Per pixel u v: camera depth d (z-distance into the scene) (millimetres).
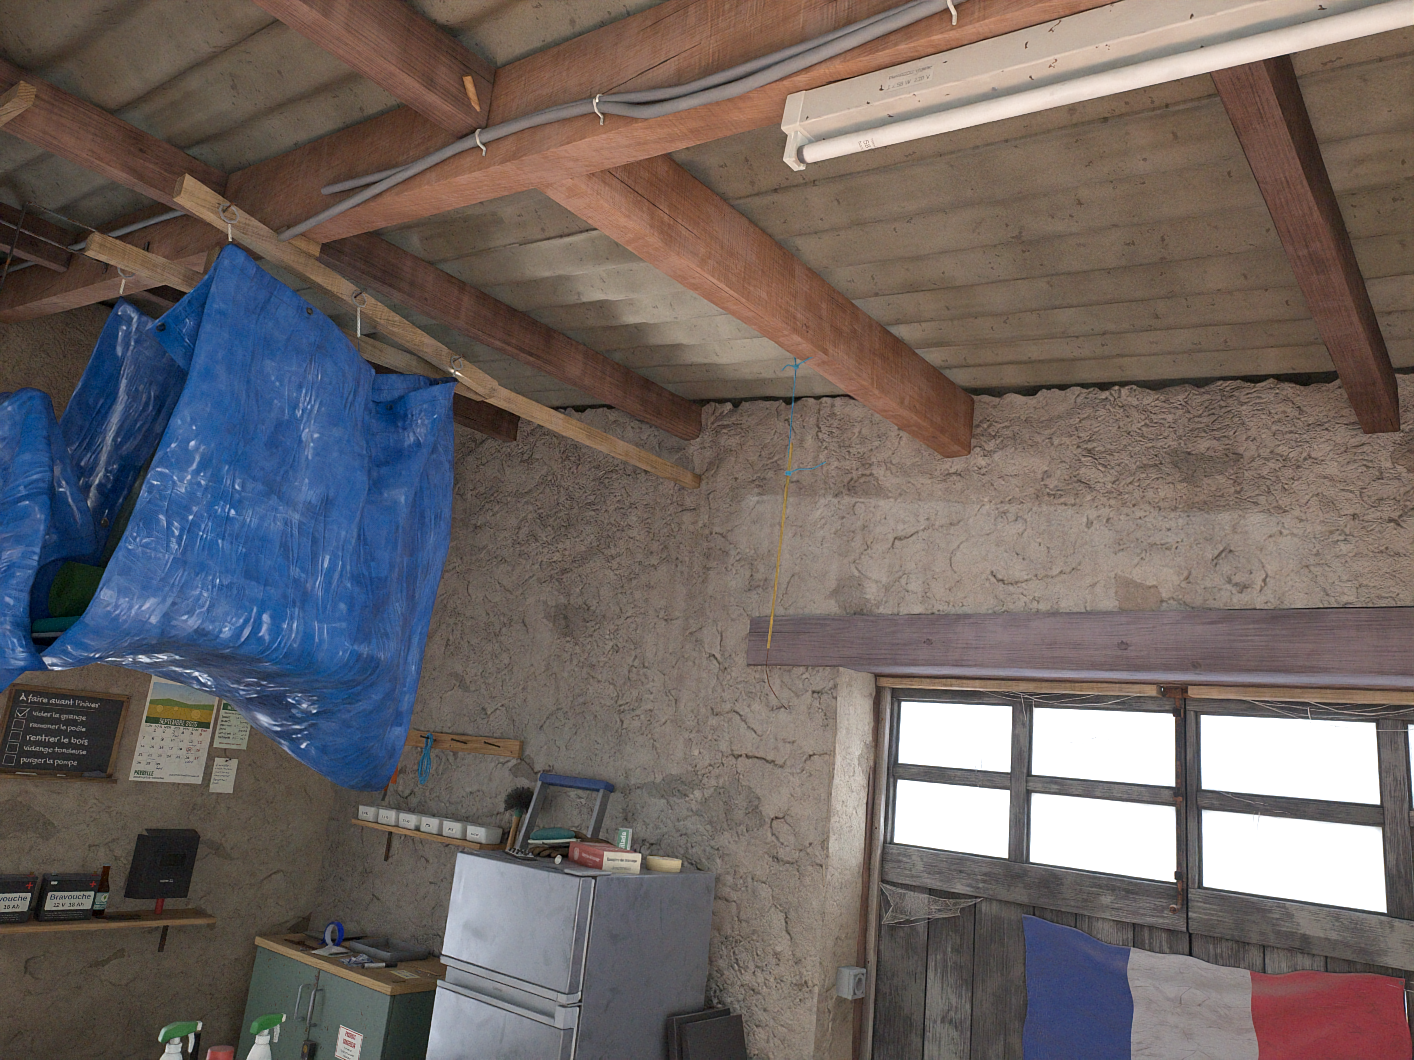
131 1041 4142
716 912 3354
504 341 3216
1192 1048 2699
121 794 4183
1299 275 1815
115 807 4165
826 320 2558
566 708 4057
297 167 2402
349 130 2271
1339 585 2462
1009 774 3192
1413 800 2545
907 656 3126
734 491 3767
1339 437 2539
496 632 4443
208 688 2386
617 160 1731
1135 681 2912
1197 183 1913
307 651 2072
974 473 3159
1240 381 2722
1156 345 2634
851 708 3331
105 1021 4079
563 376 3441
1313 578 2503
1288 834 2693
